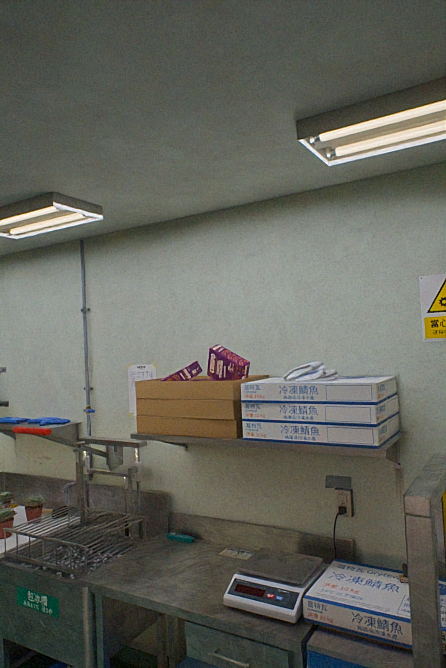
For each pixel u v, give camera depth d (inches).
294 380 85.78
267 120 63.46
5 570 99.52
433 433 82.79
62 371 128.38
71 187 85.54
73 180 82.12
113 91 54.62
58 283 129.28
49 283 131.04
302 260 94.76
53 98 55.52
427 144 74.02
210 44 46.98
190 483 107.77
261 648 69.55
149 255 113.85
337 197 91.32
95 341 122.44
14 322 138.28
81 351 124.89
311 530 93.63
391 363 86.28
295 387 79.19
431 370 82.98
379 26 45.54
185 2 41.13
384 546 86.78
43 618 93.72
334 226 91.59
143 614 99.69
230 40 46.51
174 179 83.93
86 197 91.43
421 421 83.75
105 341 120.73
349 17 44.06
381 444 74.05
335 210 91.50
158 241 112.54
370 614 66.25
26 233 108.53
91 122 61.72
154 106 58.41
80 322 125.12
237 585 77.31
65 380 127.79
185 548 99.17
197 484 106.84
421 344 83.80
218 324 104.30
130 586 84.41
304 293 94.53
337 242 91.28
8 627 98.93
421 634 58.84
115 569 91.23
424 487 62.27
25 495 131.84
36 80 51.74
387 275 86.69
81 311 124.08
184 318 108.77
